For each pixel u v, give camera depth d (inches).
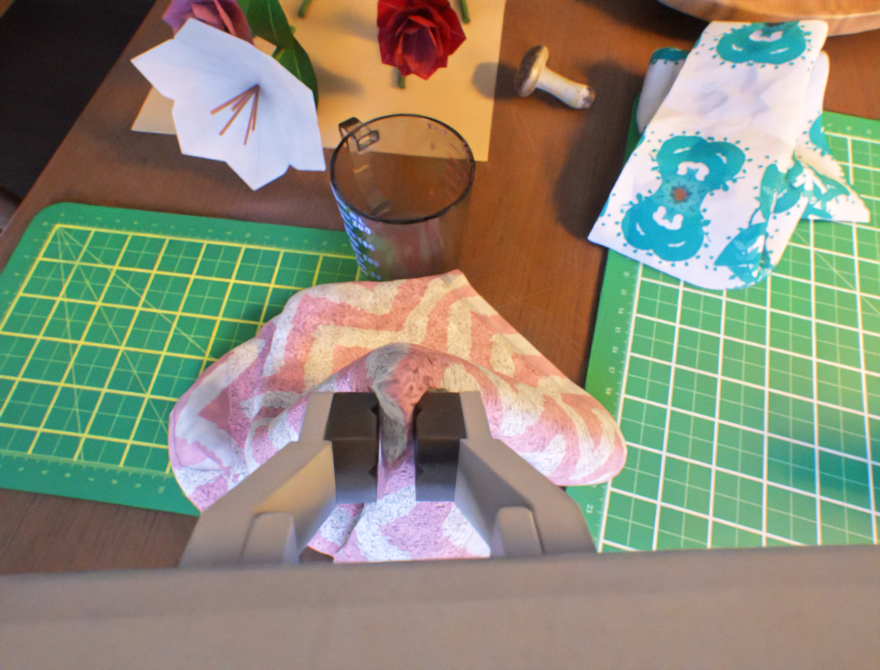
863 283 11.17
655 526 9.15
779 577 2.28
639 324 10.82
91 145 13.29
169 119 13.58
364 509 4.56
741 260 10.43
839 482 9.43
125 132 13.46
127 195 12.58
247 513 2.79
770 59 11.00
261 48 14.71
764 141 10.41
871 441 9.74
